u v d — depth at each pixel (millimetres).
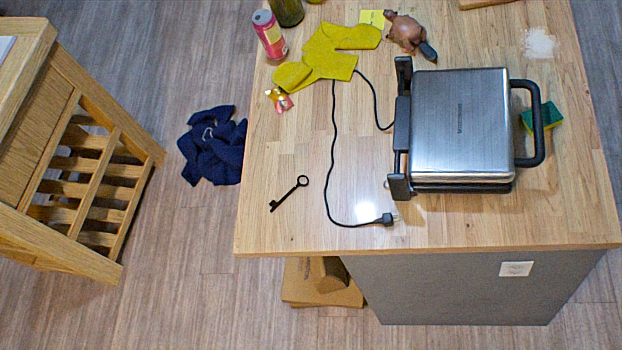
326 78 1463
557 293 1482
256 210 1335
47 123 1921
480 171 1126
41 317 2390
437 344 1945
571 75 1299
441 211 1219
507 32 1401
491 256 1218
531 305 1623
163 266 2361
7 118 1716
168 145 2668
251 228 1315
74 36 3228
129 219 2417
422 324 1972
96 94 2136
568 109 1260
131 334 2249
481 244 1163
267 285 2205
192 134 2655
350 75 1450
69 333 2320
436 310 1749
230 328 2158
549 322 1831
